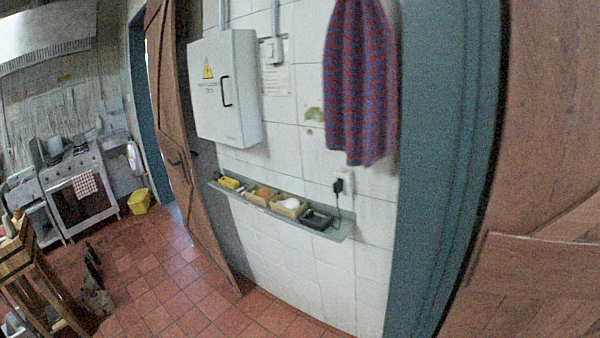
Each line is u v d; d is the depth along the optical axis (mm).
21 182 660
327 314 1128
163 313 1002
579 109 315
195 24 947
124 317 821
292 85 764
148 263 1384
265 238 1134
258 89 839
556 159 360
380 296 878
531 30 324
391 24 567
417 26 450
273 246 1122
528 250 410
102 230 1556
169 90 934
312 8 651
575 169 342
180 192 1366
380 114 566
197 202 1080
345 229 768
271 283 1306
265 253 1193
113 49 1913
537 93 351
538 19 311
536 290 416
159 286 1206
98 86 1821
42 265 420
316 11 648
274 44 709
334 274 963
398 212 598
